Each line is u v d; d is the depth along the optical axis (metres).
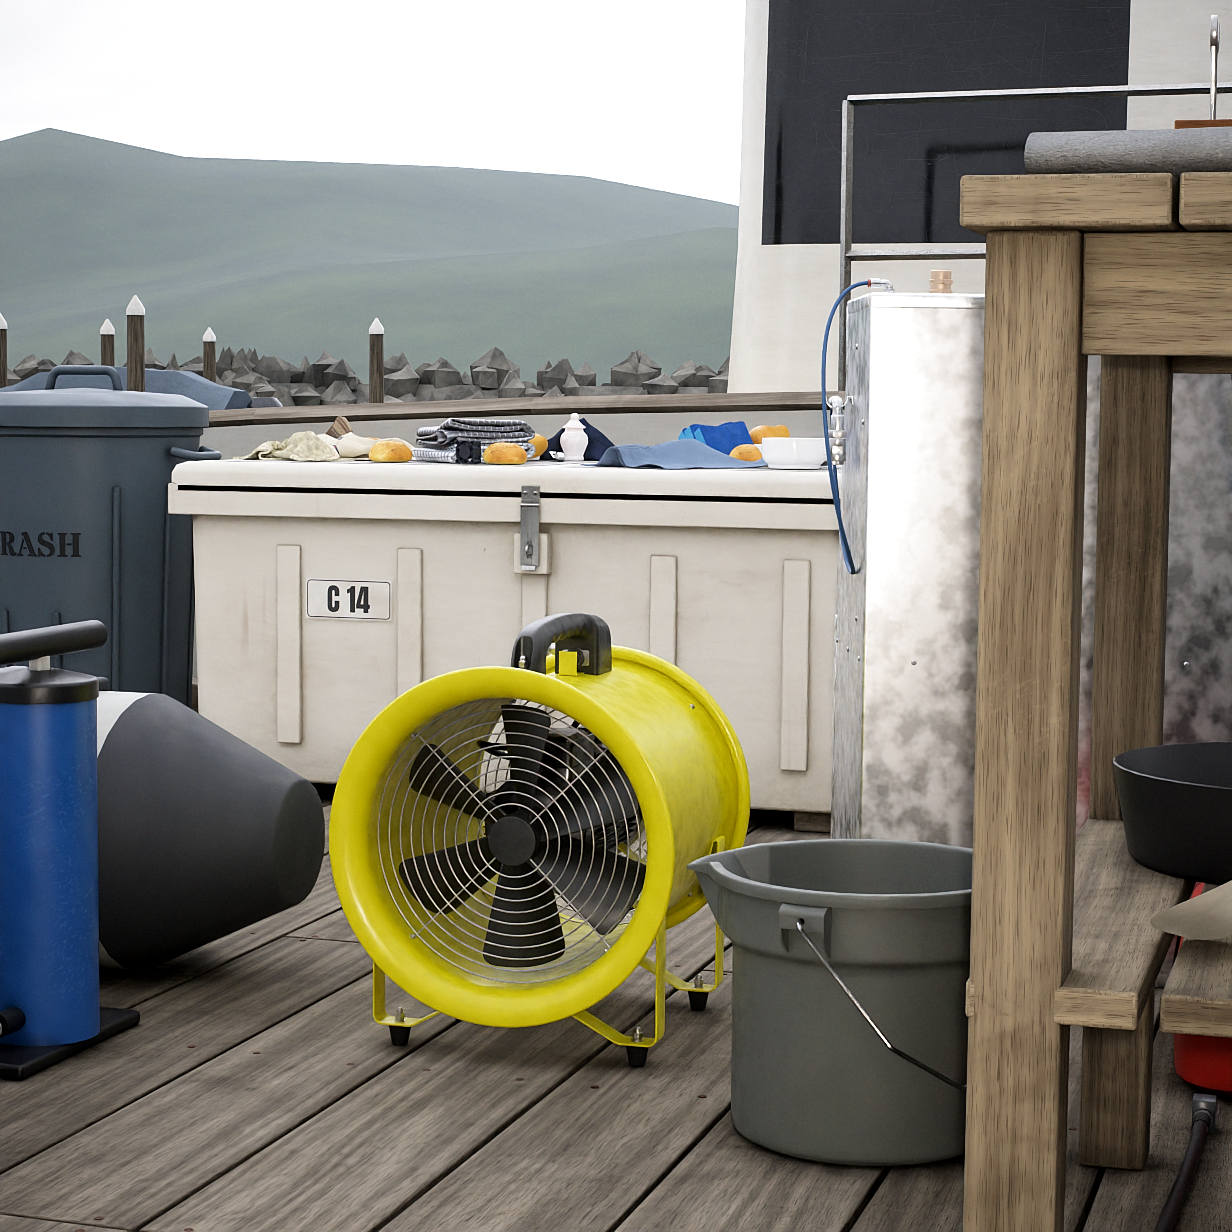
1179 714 2.971
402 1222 2.112
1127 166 1.550
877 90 5.988
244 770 2.945
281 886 2.928
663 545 4.099
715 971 2.852
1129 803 2.014
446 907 2.712
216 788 2.917
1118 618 2.236
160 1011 2.837
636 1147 2.336
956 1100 2.283
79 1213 2.120
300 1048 2.680
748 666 4.076
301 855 2.960
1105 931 1.766
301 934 3.259
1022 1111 1.606
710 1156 2.307
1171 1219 2.095
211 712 4.375
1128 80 5.829
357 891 2.635
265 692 4.340
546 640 2.667
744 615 4.069
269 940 3.225
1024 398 1.572
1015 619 1.584
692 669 4.104
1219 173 1.497
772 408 5.668
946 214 5.964
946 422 2.937
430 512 4.192
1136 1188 2.219
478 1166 2.272
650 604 4.109
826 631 4.031
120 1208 2.136
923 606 2.955
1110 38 5.833
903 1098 2.261
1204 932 1.730
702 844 2.794
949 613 2.956
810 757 4.059
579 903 2.626
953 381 2.934
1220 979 1.618
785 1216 2.136
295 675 4.309
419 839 2.793
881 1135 2.262
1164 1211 2.114
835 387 6.057
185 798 2.904
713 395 5.731
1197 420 2.943
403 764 2.698
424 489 4.192
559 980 2.615
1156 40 5.805
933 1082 2.269
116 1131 2.363
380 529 4.246
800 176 6.055
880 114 5.990
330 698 4.304
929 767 2.971
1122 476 2.226
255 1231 2.081
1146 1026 2.256
